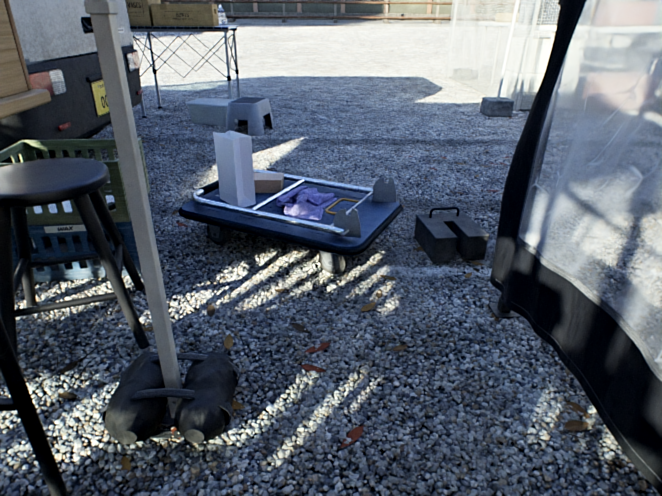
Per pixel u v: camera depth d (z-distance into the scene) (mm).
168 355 931
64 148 1611
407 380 1125
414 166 2724
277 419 1015
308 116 3994
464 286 1534
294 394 1081
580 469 926
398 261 1667
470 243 1640
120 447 941
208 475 899
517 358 1212
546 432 989
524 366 1174
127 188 769
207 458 922
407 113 4152
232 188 1679
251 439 973
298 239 1485
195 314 1365
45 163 1185
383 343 1253
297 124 3689
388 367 1170
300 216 1619
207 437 911
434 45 10057
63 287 1486
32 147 1597
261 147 3083
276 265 1650
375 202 1761
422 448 951
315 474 891
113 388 1106
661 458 699
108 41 668
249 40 10609
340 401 1071
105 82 693
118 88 697
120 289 1157
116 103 707
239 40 10571
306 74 6625
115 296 1162
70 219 1439
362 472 897
